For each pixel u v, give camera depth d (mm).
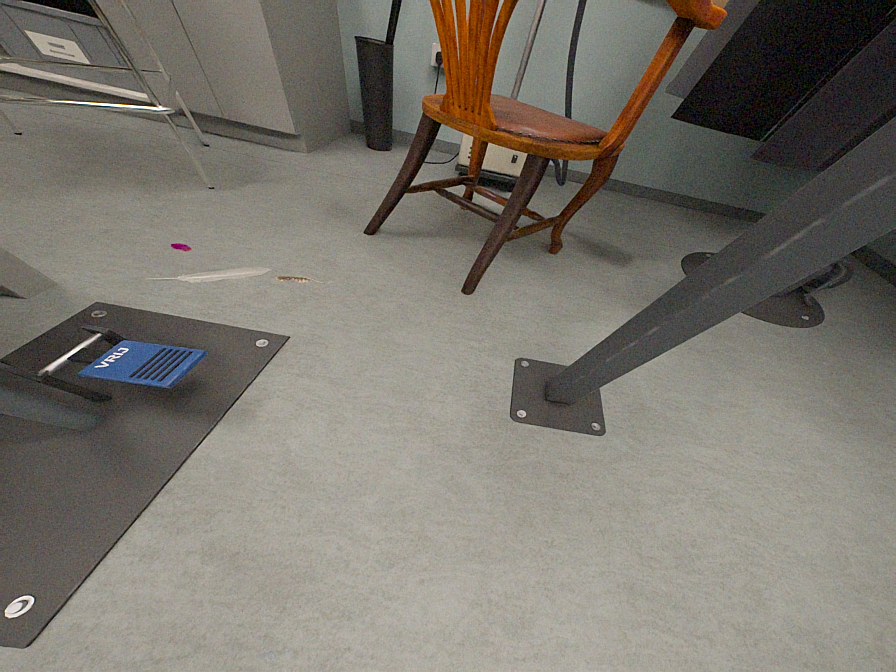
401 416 601
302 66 1185
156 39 1050
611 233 1374
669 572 497
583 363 560
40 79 1261
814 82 616
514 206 753
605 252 1236
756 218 1822
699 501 588
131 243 799
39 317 611
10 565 373
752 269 291
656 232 1474
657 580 487
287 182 1172
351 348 692
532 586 454
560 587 459
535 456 593
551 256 1137
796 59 583
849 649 469
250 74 1104
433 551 462
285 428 547
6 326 586
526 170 701
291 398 587
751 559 533
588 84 1383
